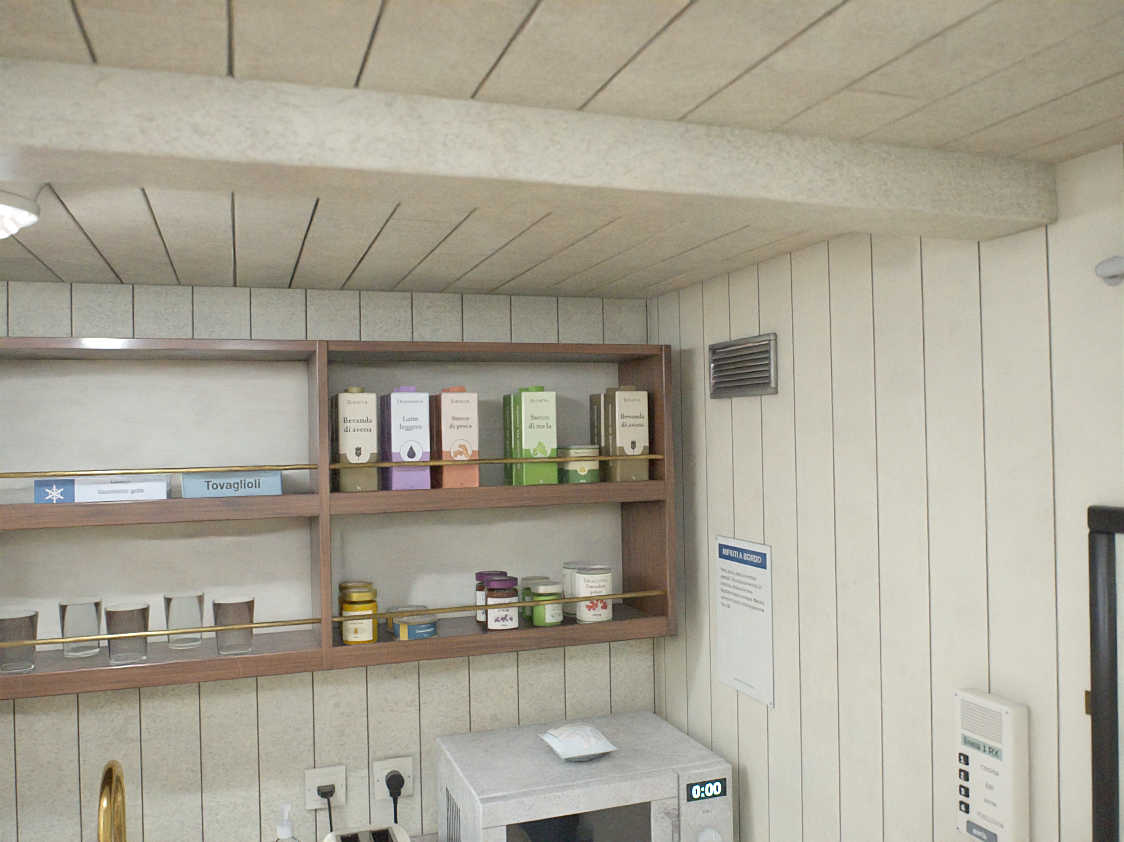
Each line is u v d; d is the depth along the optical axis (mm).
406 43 722
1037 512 1126
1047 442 1110
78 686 1541
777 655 1683
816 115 908
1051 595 1107
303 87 802
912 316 1333
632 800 1681
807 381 1584
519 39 719
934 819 1300
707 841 1705
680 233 1450
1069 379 1079
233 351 1665
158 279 1765
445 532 1999
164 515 1592
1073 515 1076
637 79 807
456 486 1802
